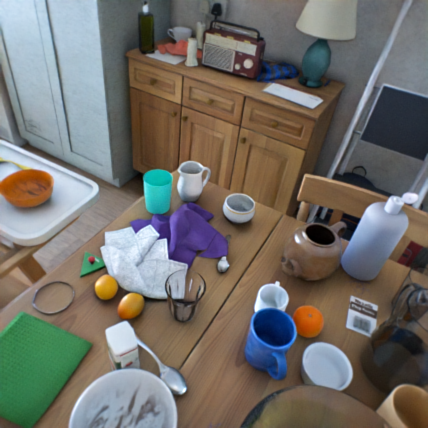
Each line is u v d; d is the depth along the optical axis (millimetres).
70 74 1856
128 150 2157
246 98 1557
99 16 1577
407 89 1624
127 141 2113
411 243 1824
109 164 2078
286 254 842
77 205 953
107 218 2023
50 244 1842
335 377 687
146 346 683
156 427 583
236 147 1725
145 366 672
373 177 1920
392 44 1562
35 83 2035
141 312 755
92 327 719
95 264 827
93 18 1586
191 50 1642
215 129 1725
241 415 625
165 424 577
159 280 804
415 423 633
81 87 1867
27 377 629
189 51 1648
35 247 875
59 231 930
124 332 589
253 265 882
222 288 821
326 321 784
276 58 1842
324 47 1539
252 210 952
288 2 1677
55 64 1860
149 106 1863
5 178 949
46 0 1675
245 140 1670
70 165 2353
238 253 906
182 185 996
